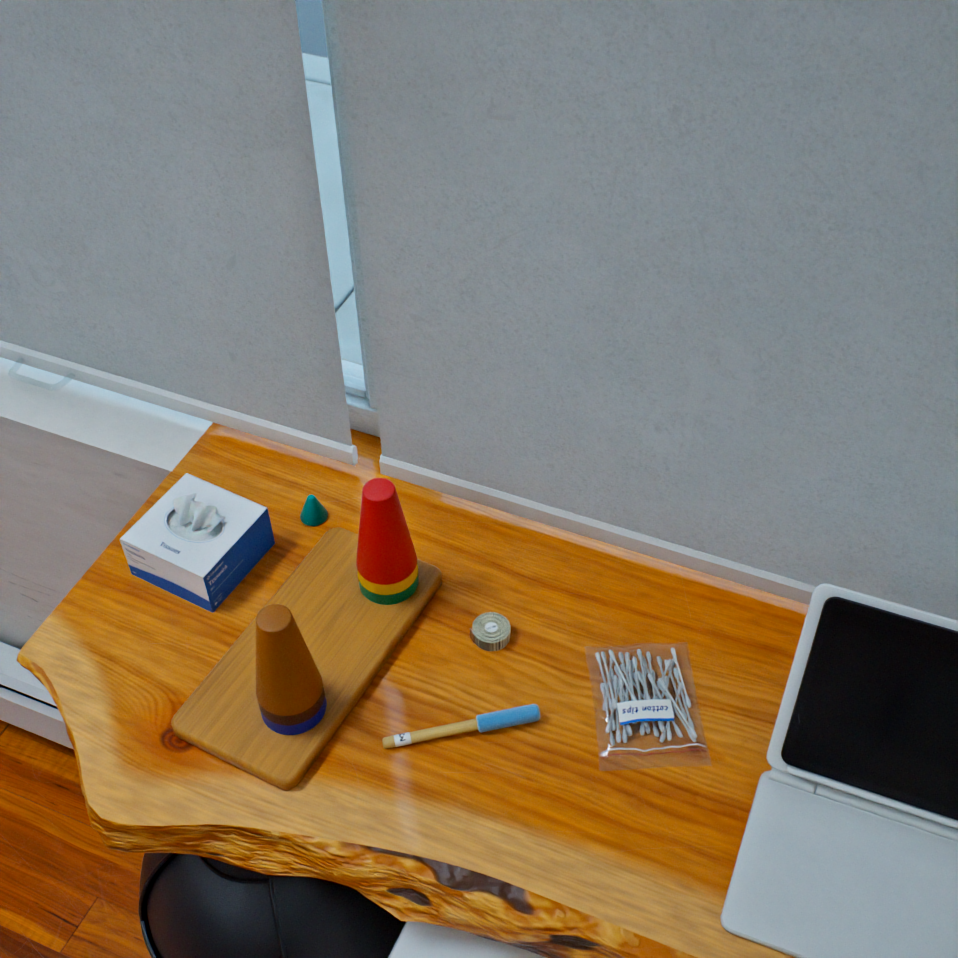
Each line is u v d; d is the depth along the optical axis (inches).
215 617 52.28
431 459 55.42
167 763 47.37
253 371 56.20
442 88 41.71
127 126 48.81
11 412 61.39
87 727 48.53
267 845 45.84
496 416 51.77
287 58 43.43
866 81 35.74
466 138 42.72
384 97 42.92
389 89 42.60
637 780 46.70
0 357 64.35
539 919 43.20
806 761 45.52
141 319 56.87
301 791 46.49
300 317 52.43
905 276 39.57
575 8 37.80
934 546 46.96
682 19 36.68
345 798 46.27
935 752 44.09
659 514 51.89
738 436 47.12
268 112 45.45
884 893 43.15
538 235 44.35
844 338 42.13
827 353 42.84
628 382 47.48
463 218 45.20
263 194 48.39
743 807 45.88
